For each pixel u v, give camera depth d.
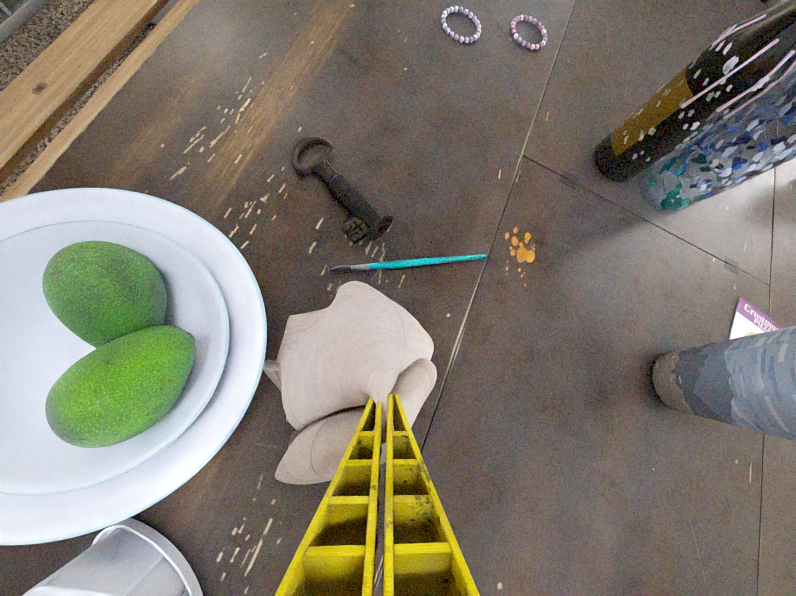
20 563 0.245
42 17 1.236
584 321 0.407
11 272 0.246
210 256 0.278
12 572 0.243
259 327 0.262
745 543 0.389
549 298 0.403
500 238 0.407
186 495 0.277
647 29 0.572
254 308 0.265
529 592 0.322
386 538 0.064
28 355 0.259
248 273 0.269
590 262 0.430
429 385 0.214
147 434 0.249
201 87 0.362
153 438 0.242
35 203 0.247
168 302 0.295
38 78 0.599
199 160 0.343
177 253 0.265
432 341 0.357
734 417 0.323
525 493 0.343
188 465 0.232
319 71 0.401
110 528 0.249
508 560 0.324
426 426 0.335
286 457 0.255
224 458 0.289
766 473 0.418
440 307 0.368
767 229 0.525
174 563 0.253
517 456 0.350
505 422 0.355
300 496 0.296
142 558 0.239
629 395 0.398
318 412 0.186
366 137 0.395
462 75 0.452
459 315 0.371
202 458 0.234
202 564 0.269
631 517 0.364
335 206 0.366
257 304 0.265
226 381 0.269
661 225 0.474
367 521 0.068
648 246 0.459
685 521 0.377
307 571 0.062
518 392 0.366
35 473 0.219
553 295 0.405
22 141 0.570
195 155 0.344
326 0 0.428
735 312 0.468
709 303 0.461
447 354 0.357
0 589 0.240
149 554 0.246
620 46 0.544
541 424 0.364
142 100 0.344
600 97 0.505
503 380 0.365
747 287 0.485
